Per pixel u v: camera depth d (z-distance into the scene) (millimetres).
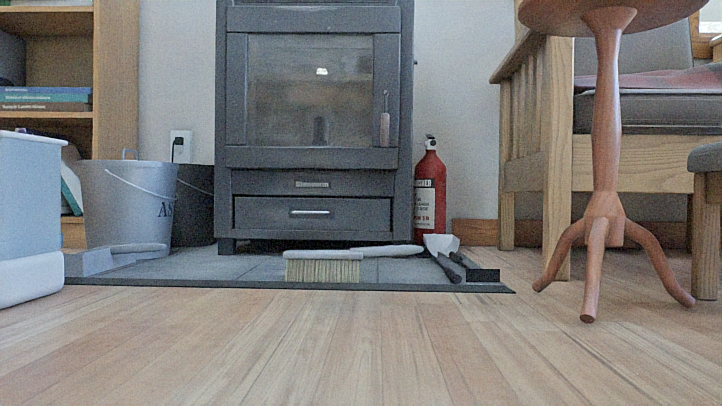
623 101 1184
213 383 550
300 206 1486
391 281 1117
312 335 738
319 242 1934
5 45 1893
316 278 1098
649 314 892
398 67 1440
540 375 587
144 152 2040
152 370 586
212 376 570
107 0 1773
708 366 623
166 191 1447
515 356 655
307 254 1099
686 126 1174
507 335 751
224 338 717
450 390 539
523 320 841
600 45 918
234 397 513
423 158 1881
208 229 1767
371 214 1481
